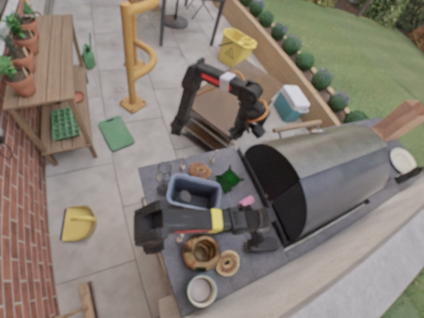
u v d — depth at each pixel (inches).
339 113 102.87
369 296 16.28
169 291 58.23
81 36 103.47
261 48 127.62
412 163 61.45
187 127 81.90
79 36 103.10
